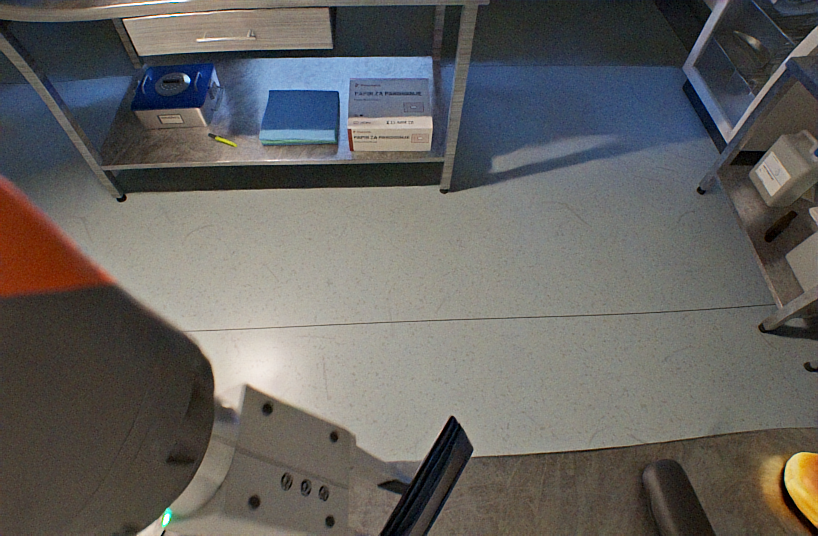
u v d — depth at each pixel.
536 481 0.601
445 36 2.669
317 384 1.558
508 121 2.288
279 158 1.818
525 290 1.770
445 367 1.598
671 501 0.550
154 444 0.163
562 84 2.452
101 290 0.167
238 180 2.044
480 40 2.654
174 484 0.170
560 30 2.730
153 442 0.162
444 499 0.385
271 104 1.935
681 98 2.421
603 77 2.494
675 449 0.623
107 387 0.152
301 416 0.260
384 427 1.487
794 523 0.576
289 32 1.333
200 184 2.027
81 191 1.996
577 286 1.784
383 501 0.586
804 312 1.563
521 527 0.571
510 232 1.918
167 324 0.195
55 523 0.144
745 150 2.047
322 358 1.607
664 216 1.980
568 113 2.327
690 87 2.393
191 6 1.243
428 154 1.847
